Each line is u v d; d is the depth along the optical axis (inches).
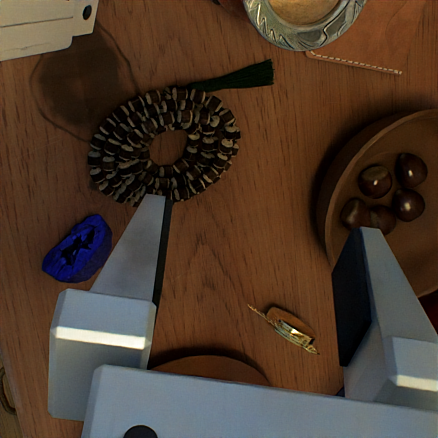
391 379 5.72
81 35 19.85
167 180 21.68
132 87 20.93
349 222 24.20
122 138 20.66
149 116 20.63
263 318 25.92
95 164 20.99
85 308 5.65
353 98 23.78
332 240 24.49
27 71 19.71
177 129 21.55
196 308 24.70
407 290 6.60
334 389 28.54
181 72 21.29
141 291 6.06
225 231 23.94
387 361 5.83
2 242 21.29
